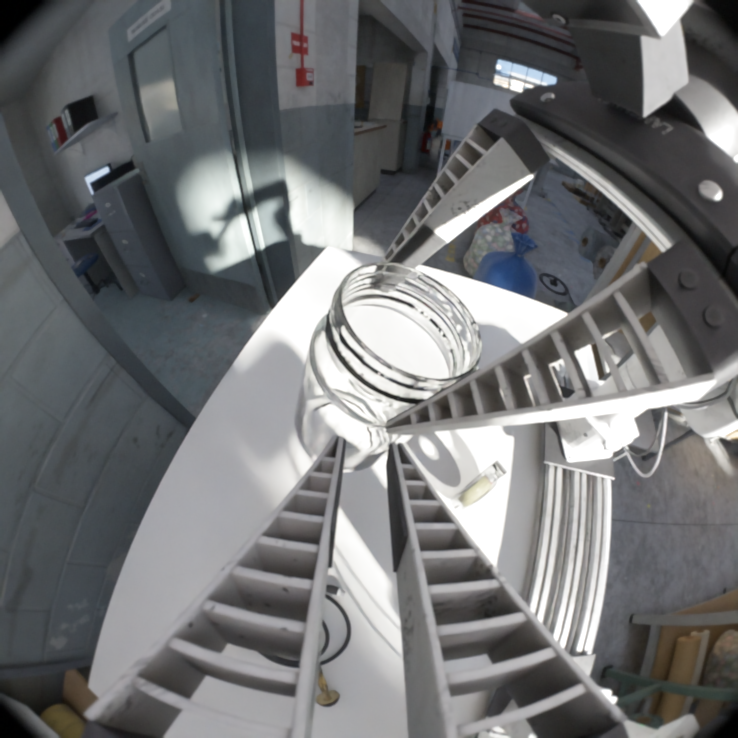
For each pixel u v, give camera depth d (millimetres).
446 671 235
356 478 410
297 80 711
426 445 446
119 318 1694
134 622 218
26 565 207
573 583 278
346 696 210
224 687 192
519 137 73
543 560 306
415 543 53
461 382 79
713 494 960
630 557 867
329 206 1521
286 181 1007
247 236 1222
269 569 50
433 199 115
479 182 93
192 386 1381
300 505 66
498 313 647
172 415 808
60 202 1731
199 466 397
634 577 794
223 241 1283
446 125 2457
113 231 1286
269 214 1120
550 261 2432
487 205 103
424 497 76
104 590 457
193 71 513
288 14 425
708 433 166
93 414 486
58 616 240
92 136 1063
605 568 305
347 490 398
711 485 1006
